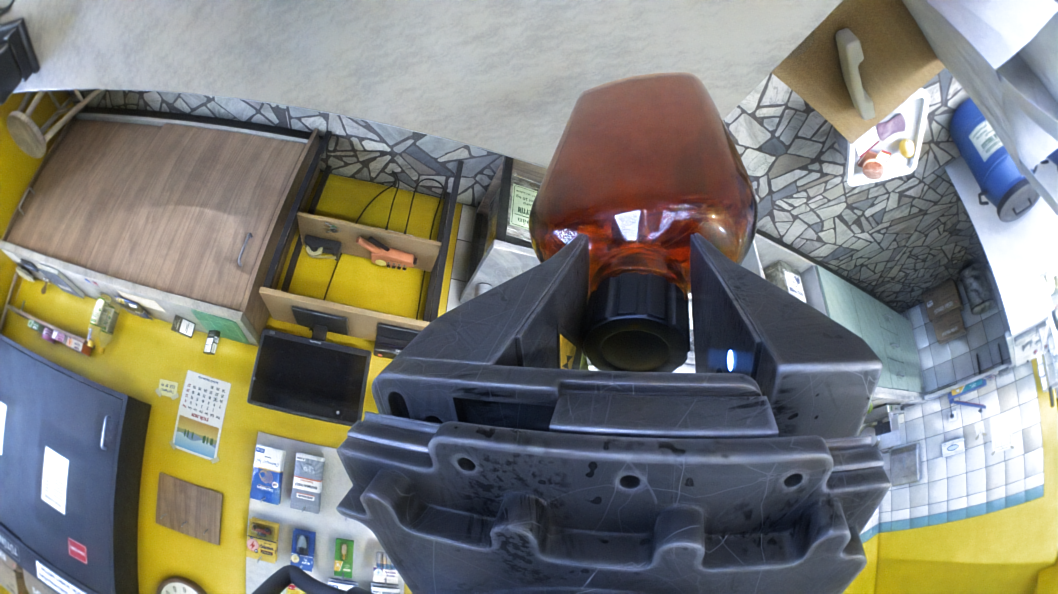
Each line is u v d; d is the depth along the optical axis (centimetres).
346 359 127.1
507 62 29.2
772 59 25.1
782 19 21.5
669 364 11.3
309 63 28.1
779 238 193.0
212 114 127.5
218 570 91.6
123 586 62.1
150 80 25.2
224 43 24.2
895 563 192.2
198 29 22.0
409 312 159.1
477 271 144.9
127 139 107.4
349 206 166.4
